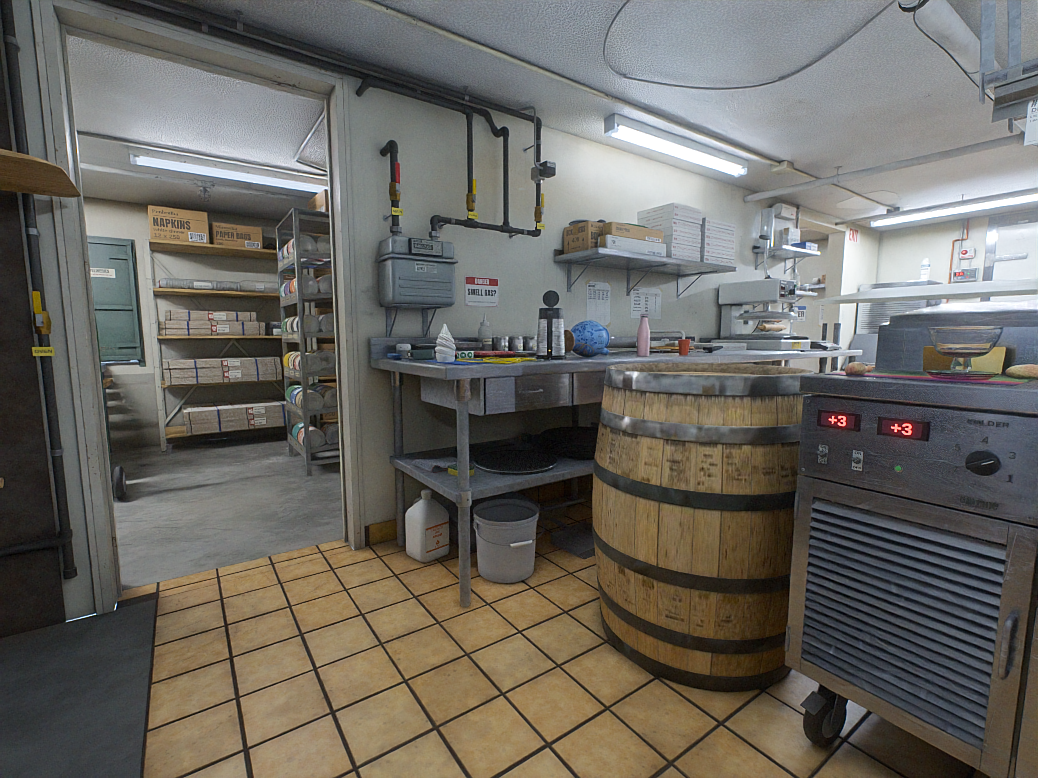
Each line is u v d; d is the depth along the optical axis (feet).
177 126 8.486
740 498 4.009
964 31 5.408
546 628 5.287
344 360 6.977
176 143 9.235
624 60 6.467
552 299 6.385
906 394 2.978
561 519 8.417
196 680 4.496
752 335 10.892
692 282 10.698
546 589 6.098
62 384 5.225
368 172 6.857
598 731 3.911
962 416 2.800
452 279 6.971
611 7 5.422
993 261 14.679
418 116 7.195
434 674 4.571
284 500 9.411
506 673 4.584
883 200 13.178
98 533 5.481
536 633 5.199
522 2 5.338
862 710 4.126
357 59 6.247
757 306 13.001
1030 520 2.600
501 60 6.463
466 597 5.679
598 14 5.540
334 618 5.479
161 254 13.799
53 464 5.124
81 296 5.213
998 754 2.768
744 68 6.665
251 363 13.972
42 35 4.865
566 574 6.483
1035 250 13.974
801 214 13.878
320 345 15.129
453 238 7.705
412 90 6.935
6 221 4.859
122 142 9.020
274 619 5.462
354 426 7.034
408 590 6.096
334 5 5.383
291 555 7.052
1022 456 2.609
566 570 6.597
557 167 8.751
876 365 4.254
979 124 8.449
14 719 4.044
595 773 3.536
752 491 4.014
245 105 7.716
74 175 5.319
